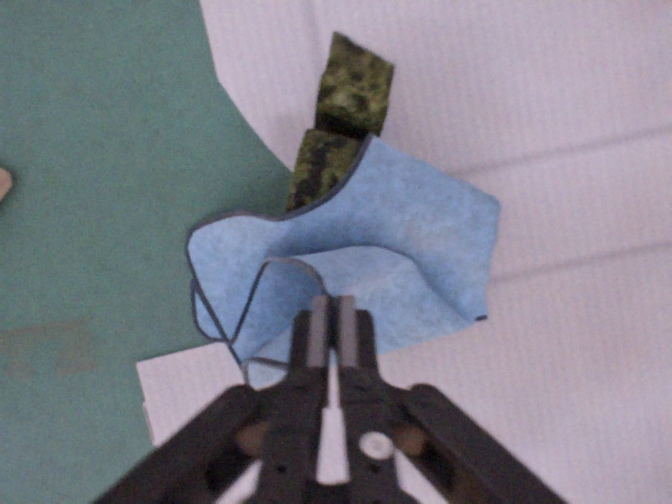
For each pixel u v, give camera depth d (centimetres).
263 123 31.6
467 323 31.8
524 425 34.0
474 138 31.8
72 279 32.9
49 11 31.1
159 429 33.8
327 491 11.5
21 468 34.4
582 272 32.9
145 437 34.2
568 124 31.8
